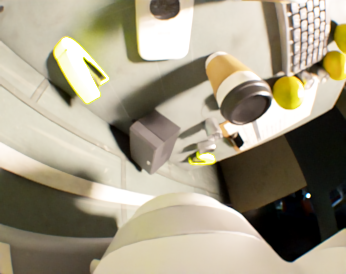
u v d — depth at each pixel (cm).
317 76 20.0
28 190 9.9
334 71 16.0
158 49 16.4
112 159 25.5
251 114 15.4
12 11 5.6
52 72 16.0
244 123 16.6
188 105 27.7
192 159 47.4
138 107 26.1
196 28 15.7
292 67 19.3
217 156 51.0
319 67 19.0
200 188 66.0
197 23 15.1
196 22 15.0
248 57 20.0
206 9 13.5
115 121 28.0
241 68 14.3
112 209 20.3
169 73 21.2
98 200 18.8
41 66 14.4
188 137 37.2
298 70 19.5
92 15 11.7
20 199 8.5
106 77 19.2
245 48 18.6
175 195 9.7
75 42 13.4
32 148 12.3
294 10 10.4
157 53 16.8
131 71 19.8
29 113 12.9
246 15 14.0
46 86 16.3
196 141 39.5
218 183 114.8
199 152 40.5
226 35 16.7
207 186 79.0
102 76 18.7
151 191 32.2
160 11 12.3
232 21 14.9
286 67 19.9
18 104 11.3
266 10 13.0
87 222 15.2
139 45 15.5
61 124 17.7
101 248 7.4
